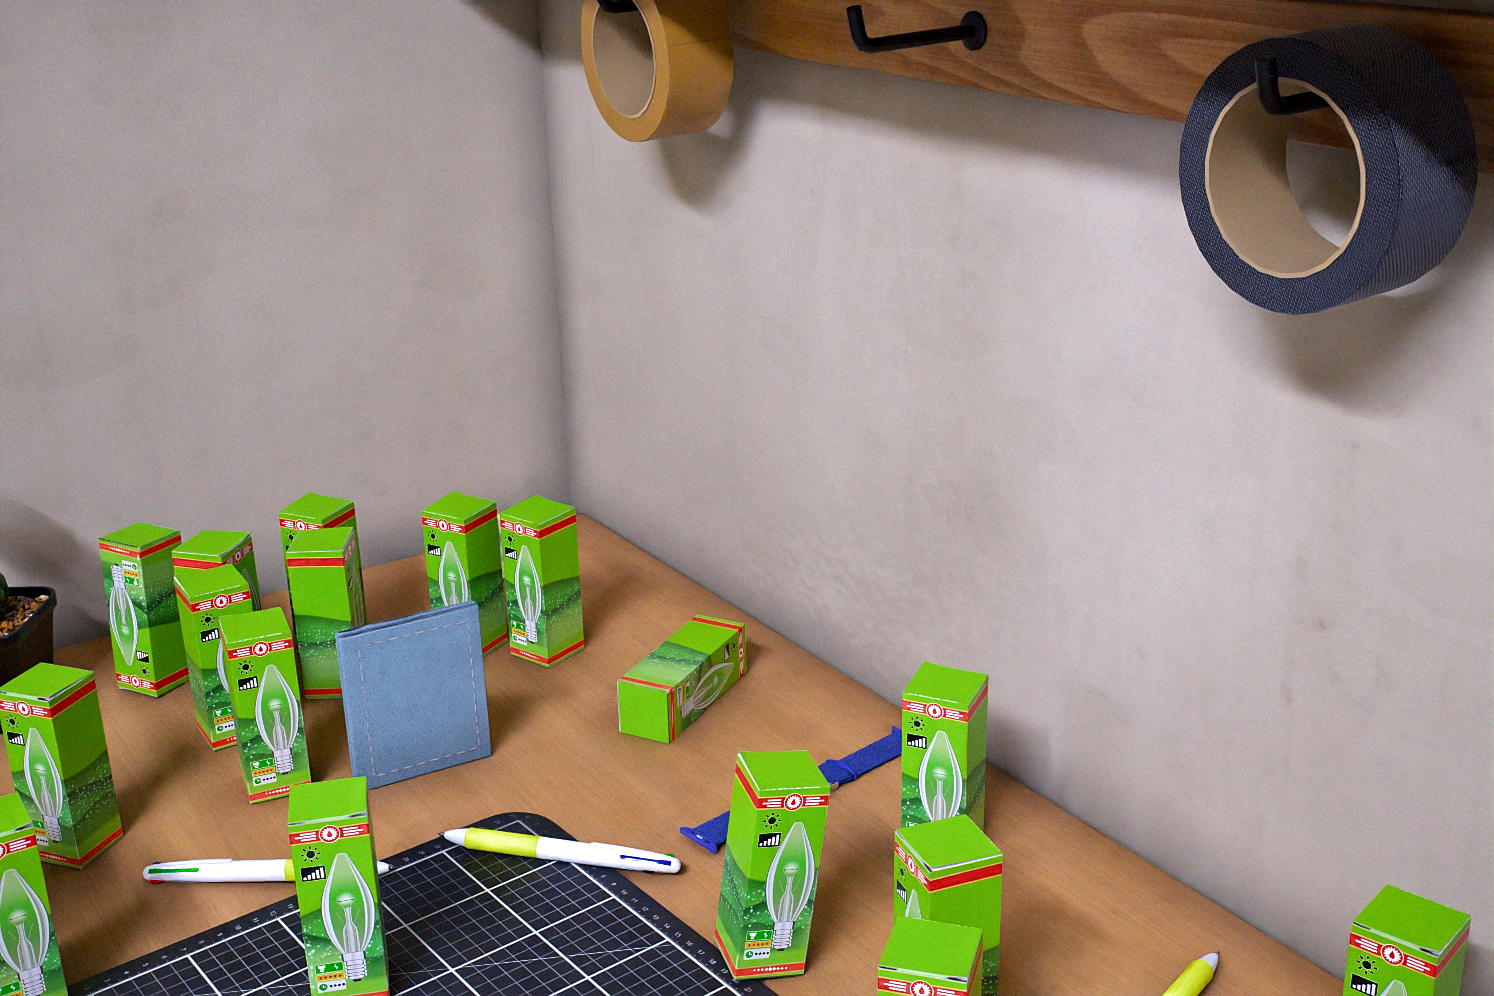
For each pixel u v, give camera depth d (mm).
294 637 1259
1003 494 1008
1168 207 852
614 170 1301
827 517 1167
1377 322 766
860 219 1062
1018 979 874
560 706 1152
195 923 934
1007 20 891
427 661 1049
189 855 996
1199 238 735
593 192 1336
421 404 1387
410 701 1052
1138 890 943
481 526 1193
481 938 910
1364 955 733
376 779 1057
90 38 1166
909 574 1103
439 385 1391
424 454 1402
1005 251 959
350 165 1295
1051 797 1034
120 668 1181
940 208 997
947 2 925
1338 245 774
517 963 890
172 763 1094
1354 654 819
